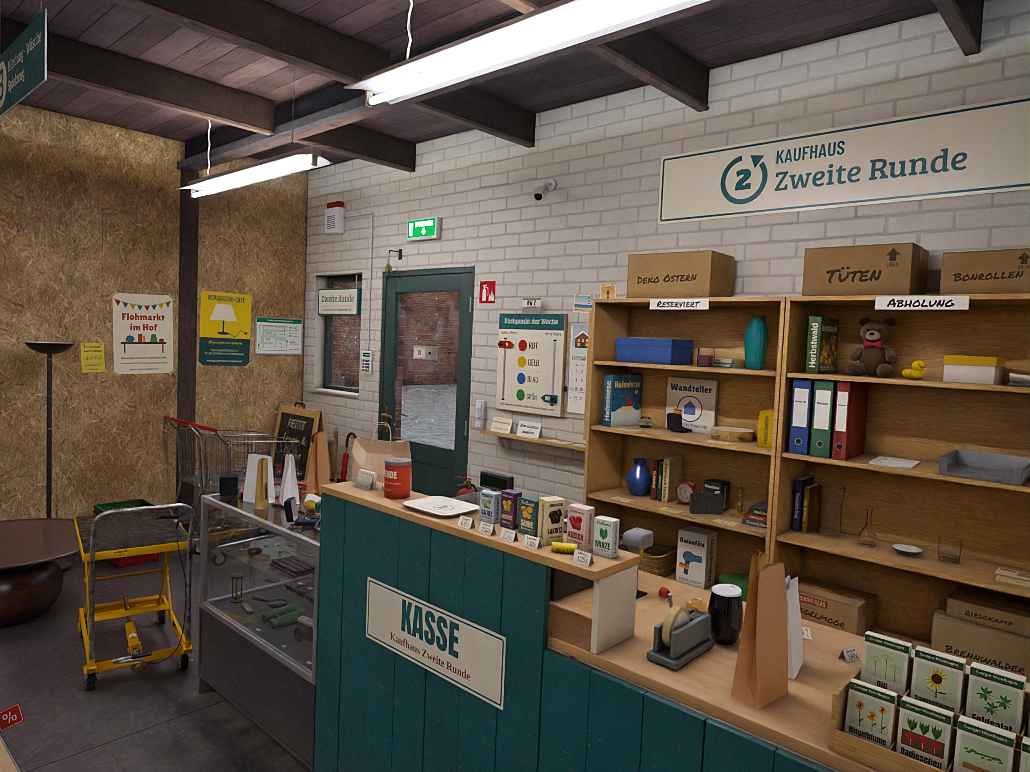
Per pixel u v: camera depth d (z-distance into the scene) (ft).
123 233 16.535
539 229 14.069
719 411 11.388
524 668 5.888
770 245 10.855
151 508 10.059
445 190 15.988
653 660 5.367
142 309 16.957
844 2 9.134
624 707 5.203
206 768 8.608
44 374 15.553
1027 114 8.612
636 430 11.452
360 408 18.389
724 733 4.667
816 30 9.960
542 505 6.039
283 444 19.277
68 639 11.947
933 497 9.316
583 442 13.387
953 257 8.390
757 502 10.971
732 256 11.059
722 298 10.166
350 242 18.608
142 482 17.239
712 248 11.515
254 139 14.571
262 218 19.054
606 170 12.943
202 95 12.928
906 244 8.637
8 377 15.067
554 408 13.715
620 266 12.765
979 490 8.961
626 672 5.273
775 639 4.899
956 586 9.149
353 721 7.638
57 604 13.405
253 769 8.627
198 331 17.991
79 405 16.105
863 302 9.271
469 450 15.566
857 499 9.965
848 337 10.019
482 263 15.202
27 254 15.165
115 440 16.720
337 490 7.787
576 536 5.940
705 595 6.889
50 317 15.562
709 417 11.376
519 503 6.376
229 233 18.410
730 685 5.065
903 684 4.381
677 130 11.924
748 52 10.792
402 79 8.204
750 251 11.073
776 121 10.772
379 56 11.232
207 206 17.939
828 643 5.870
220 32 9.339
